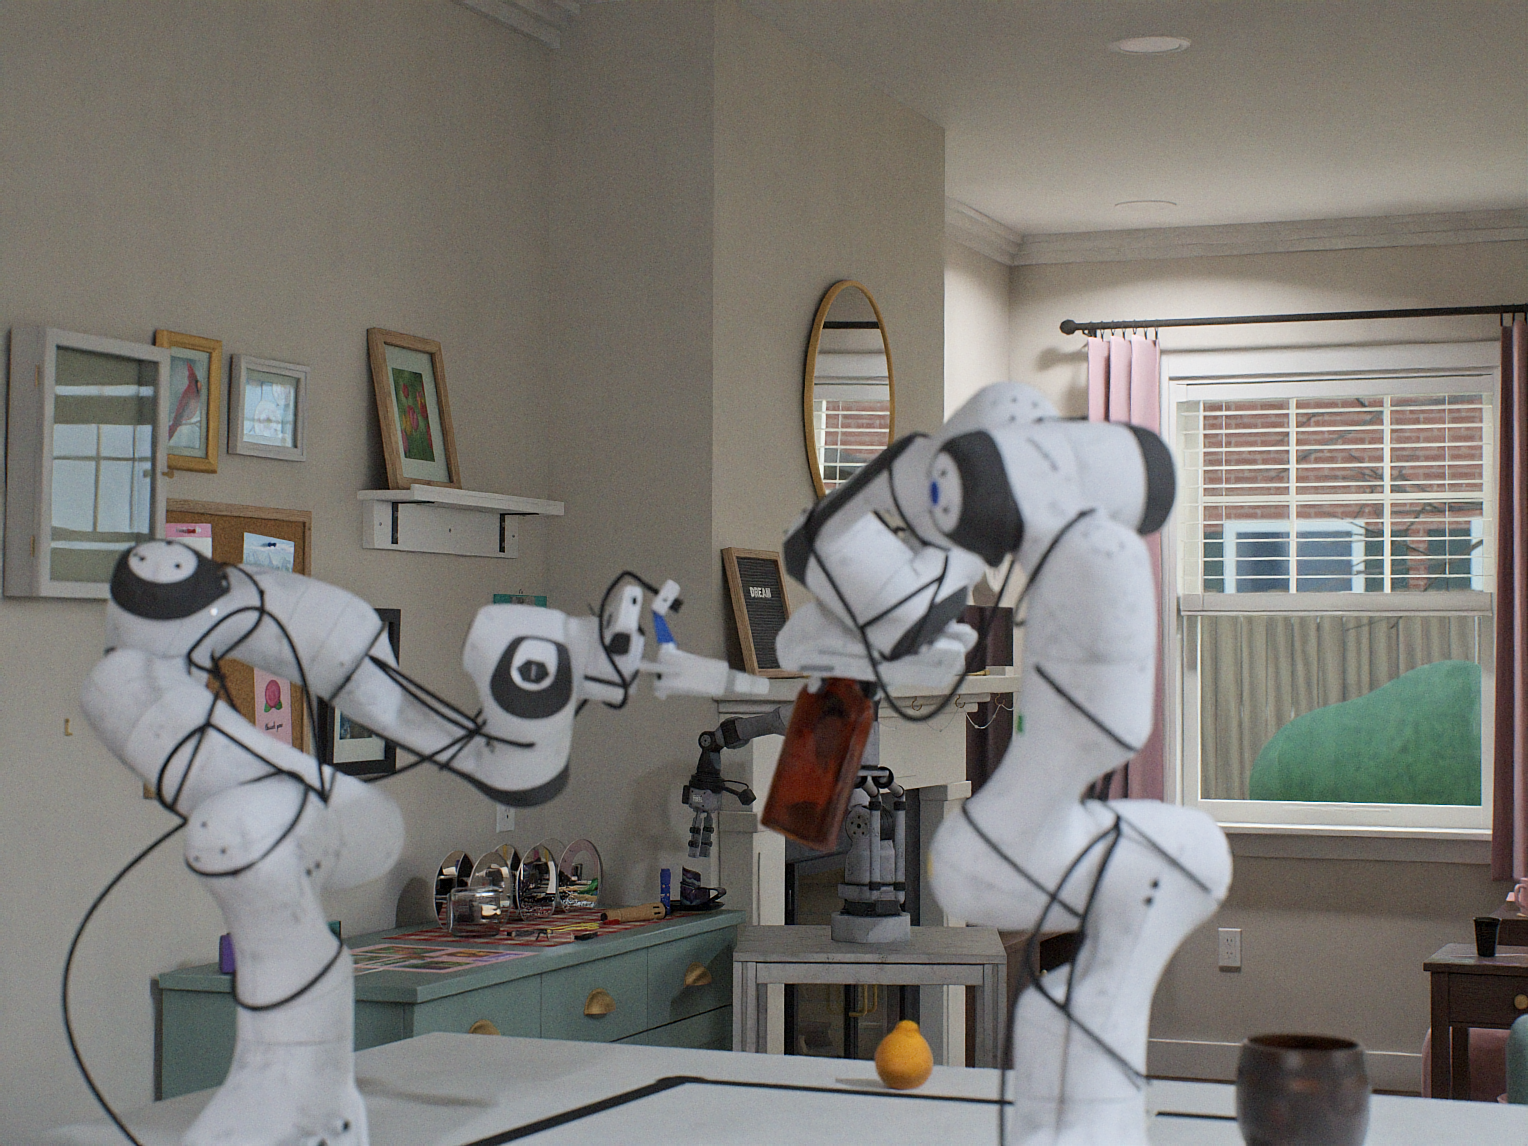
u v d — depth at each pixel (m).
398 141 4.908
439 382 4.986
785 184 5.724
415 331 4.963
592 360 5.441
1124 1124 2.273
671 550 5.366
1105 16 5.560
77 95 4.008
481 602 5.198
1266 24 5.625
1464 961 6.423
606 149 5.443
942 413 6.727
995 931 5.088
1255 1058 2.541
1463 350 8.030
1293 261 8.238
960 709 6.515
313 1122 2.556
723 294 5.398
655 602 2.904
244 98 4.431
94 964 4.033
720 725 5.132
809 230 5.857
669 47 5.398
